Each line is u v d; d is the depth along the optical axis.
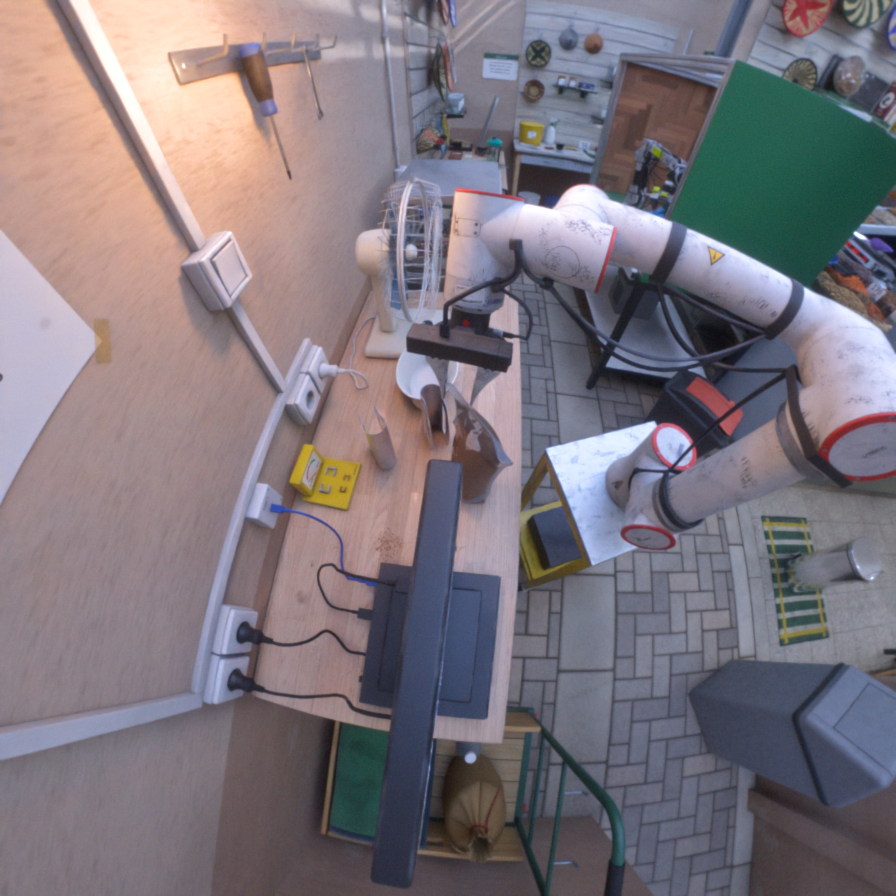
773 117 0.501
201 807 0.315
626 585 1.409
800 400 0.262
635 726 1.099
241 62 0.251
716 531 1.500
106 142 0.160
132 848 0.187
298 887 0.486
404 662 0.229
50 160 0.124
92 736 0.183
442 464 0.305
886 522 1.403
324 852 0.646
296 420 0.656
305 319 0.650
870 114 0.833
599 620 1.344
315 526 0.664
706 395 1.313
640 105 1.190
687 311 2.191
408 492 0.697
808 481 1.499
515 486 0.698
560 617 1.366
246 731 0.475
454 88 1.925
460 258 0.337
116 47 0.124
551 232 0.281
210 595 0.418
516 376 0.835
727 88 0.489
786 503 1.543
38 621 0.166
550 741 0.757
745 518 1.519
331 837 0.726
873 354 0.186
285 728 0.631
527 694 1.212
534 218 0.283
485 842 0.564
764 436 0.319
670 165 1.018
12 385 0.146
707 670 1.177
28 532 0.166
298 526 0.664
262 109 0.305
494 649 0.513
